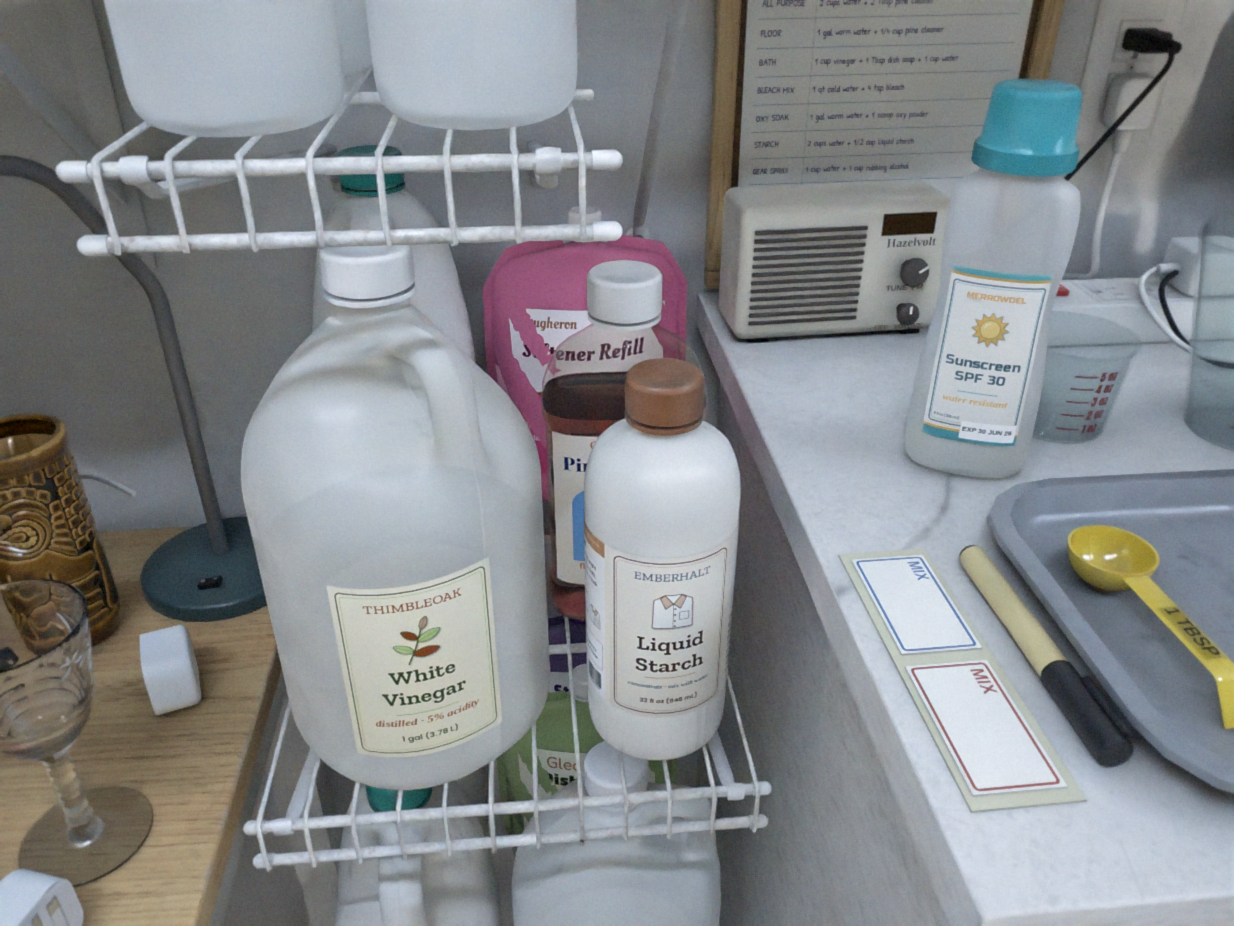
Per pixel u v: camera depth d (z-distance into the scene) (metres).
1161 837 0.364
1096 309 0.727
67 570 0.710
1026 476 0.582
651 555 0.499
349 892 0.705
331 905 1.084
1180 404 0.662
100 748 0.663
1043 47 0.751
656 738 0.564
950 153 0.792
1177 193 0.839
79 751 0.661
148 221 0.767
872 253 0.718
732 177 0.786
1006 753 0.396
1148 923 0.347
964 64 0.758
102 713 0.691
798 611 0.651
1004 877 0.349
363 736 0.534
